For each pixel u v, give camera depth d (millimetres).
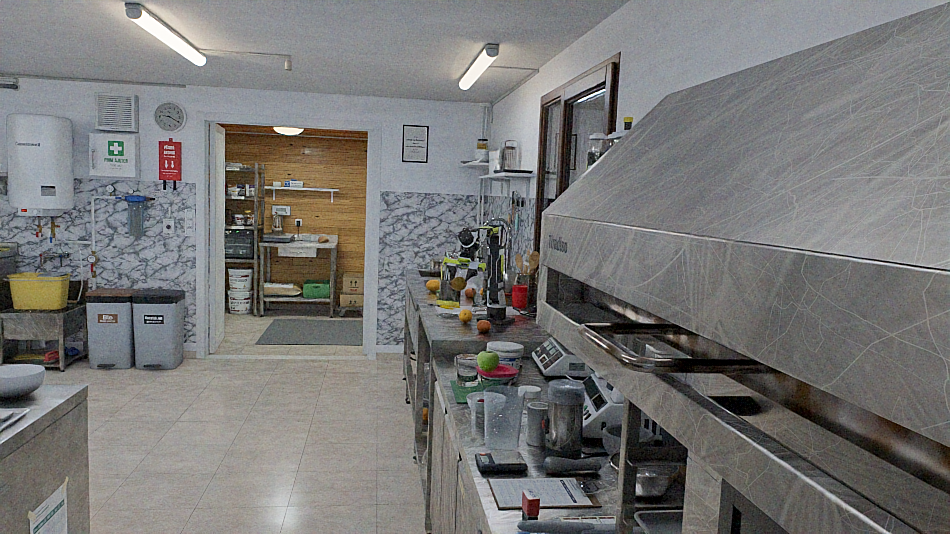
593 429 1970
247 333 7200
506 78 4822
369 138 6225
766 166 358
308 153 8532
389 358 6323
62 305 5583
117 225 5873
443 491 2476
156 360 5661
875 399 226
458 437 1996
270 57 4412
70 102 5716
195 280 6012
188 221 5936
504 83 5041
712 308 337
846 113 337
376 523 3219
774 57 1773
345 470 3809
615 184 562
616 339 2060
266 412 4723
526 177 4559
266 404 4896
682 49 2315
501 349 2523
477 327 3159
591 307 673
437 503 2681
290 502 3394
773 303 286
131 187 5855
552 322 638
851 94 351
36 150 5304
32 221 5776
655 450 1194
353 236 8722
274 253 8610
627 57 2829
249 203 8501
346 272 8760
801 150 342
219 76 5289
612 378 475
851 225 255
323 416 4692
